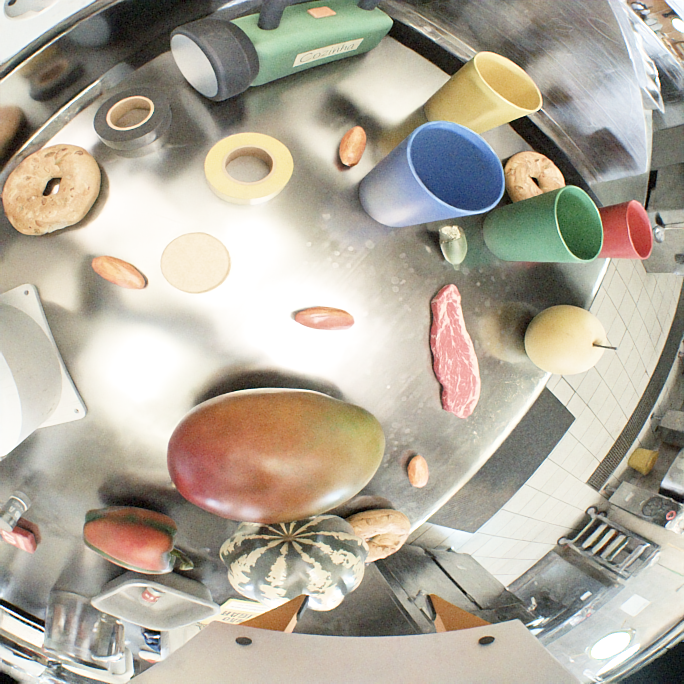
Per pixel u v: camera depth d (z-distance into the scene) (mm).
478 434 320
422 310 291
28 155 196
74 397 223
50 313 219
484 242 303
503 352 318
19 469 211
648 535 1372
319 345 272
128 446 240
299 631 778
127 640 229
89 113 210
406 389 293
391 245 281
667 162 1305
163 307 242
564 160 341
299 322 253
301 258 264
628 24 194
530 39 212
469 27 244
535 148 359
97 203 223
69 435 226
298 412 201
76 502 227
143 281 229
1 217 199
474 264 301
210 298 250
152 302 240
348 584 177
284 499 172
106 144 215
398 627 603
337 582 167
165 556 187
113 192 226
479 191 216
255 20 174
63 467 224
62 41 119
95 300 229
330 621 772
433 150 226
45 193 209
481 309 306
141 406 242
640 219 262
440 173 249
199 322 250
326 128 261
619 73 173
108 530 185
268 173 253
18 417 151
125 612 201
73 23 110
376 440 215
